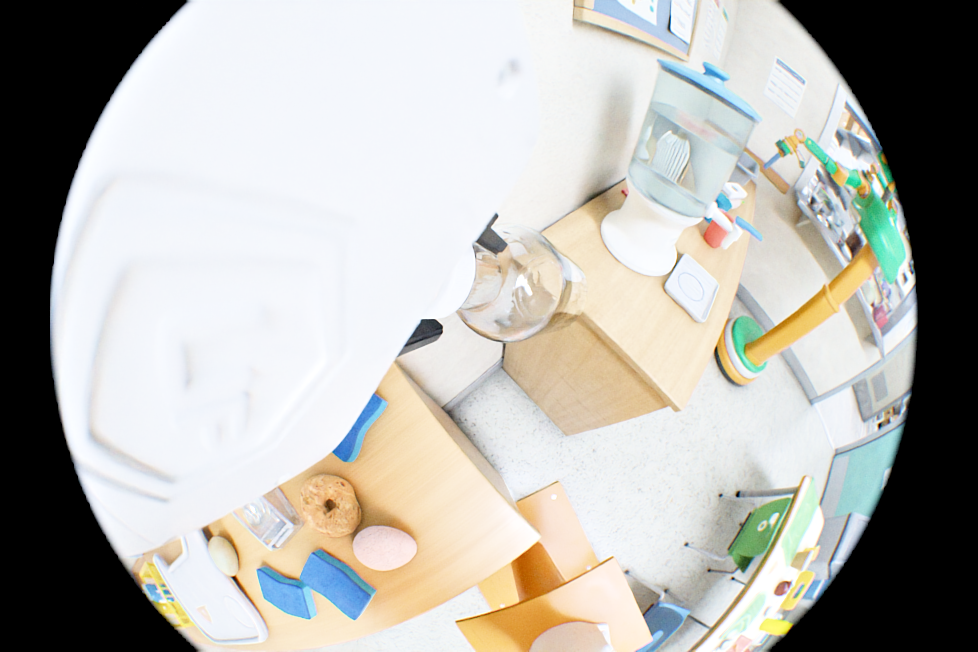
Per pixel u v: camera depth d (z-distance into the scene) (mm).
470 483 293
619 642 215
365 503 276
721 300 450
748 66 373
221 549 164
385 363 51
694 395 1070
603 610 276
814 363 830
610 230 500
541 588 441
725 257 511
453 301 99
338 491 261
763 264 1042
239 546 205
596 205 576
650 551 742
